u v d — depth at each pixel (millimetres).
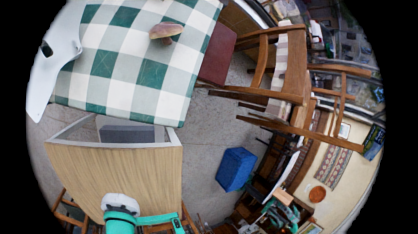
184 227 1696
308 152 1496
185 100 186
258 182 2028
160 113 171
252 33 443
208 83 538
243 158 1219
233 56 1061
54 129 302
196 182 1331
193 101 995
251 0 373
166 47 143
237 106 1285
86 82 92
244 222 2219
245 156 1257
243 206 2112
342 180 623
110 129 507
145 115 159
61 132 155
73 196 124
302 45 255
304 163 1544
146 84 147
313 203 985
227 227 2412
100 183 206
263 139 1890
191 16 140
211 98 1078
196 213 1649
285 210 979
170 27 101
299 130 397
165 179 331
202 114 1080
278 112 393
